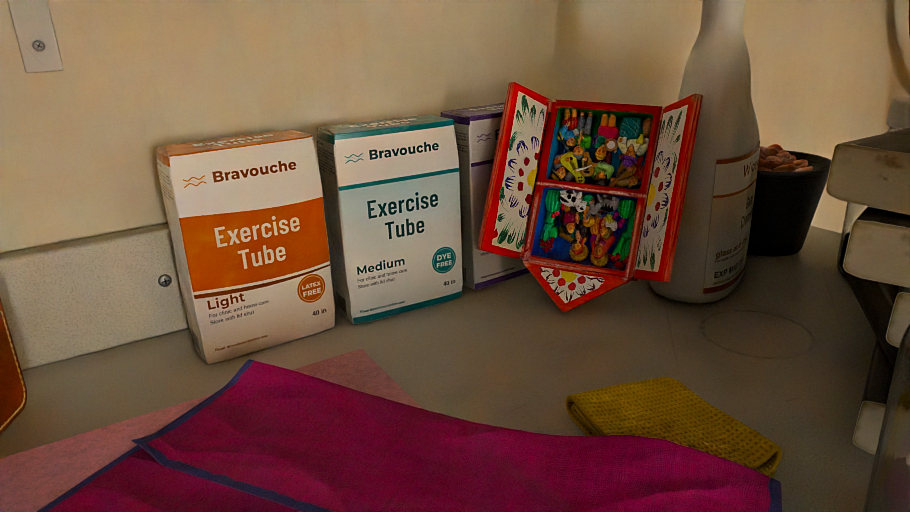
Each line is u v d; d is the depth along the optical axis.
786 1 0.736
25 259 0.400
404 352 0.421
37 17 0.382
